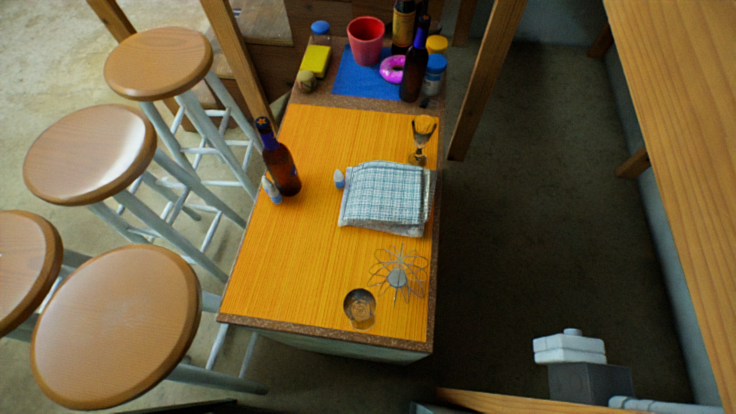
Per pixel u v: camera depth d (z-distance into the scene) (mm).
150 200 1647
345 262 710
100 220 1601
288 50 1339
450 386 1255
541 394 1239
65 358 636
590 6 1894
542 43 2126
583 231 1536
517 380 1261
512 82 1980
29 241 748
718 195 241
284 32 1311
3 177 1724
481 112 1405
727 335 224
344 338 643
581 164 1705
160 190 1267
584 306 1382
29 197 1666
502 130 1815
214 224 1313
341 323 653
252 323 658
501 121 1844
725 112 244
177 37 1068
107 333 657
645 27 340
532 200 1614
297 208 771
